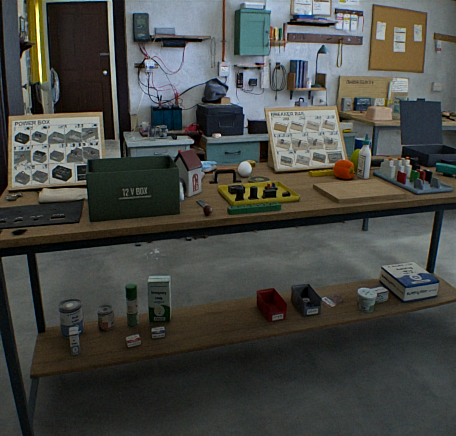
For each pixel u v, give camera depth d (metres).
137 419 1.790
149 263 3.135
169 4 3.396
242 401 1.891
